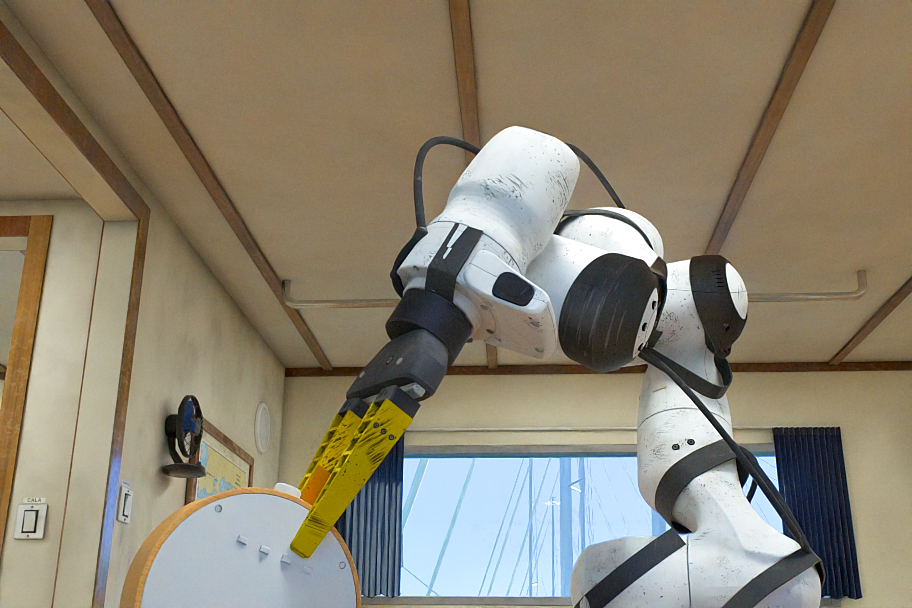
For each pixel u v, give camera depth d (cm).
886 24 181.0
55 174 238.0
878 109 208.0
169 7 178.0
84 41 187.8
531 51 189.7
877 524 353.9
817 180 237.9
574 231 105.7
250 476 326.9
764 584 101.4
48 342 237.6
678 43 186.9
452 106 208.2
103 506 215.6
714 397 117.9
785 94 200.7
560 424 372.8
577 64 193.6
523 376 379.8
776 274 293.4
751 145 221.4
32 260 244.4
